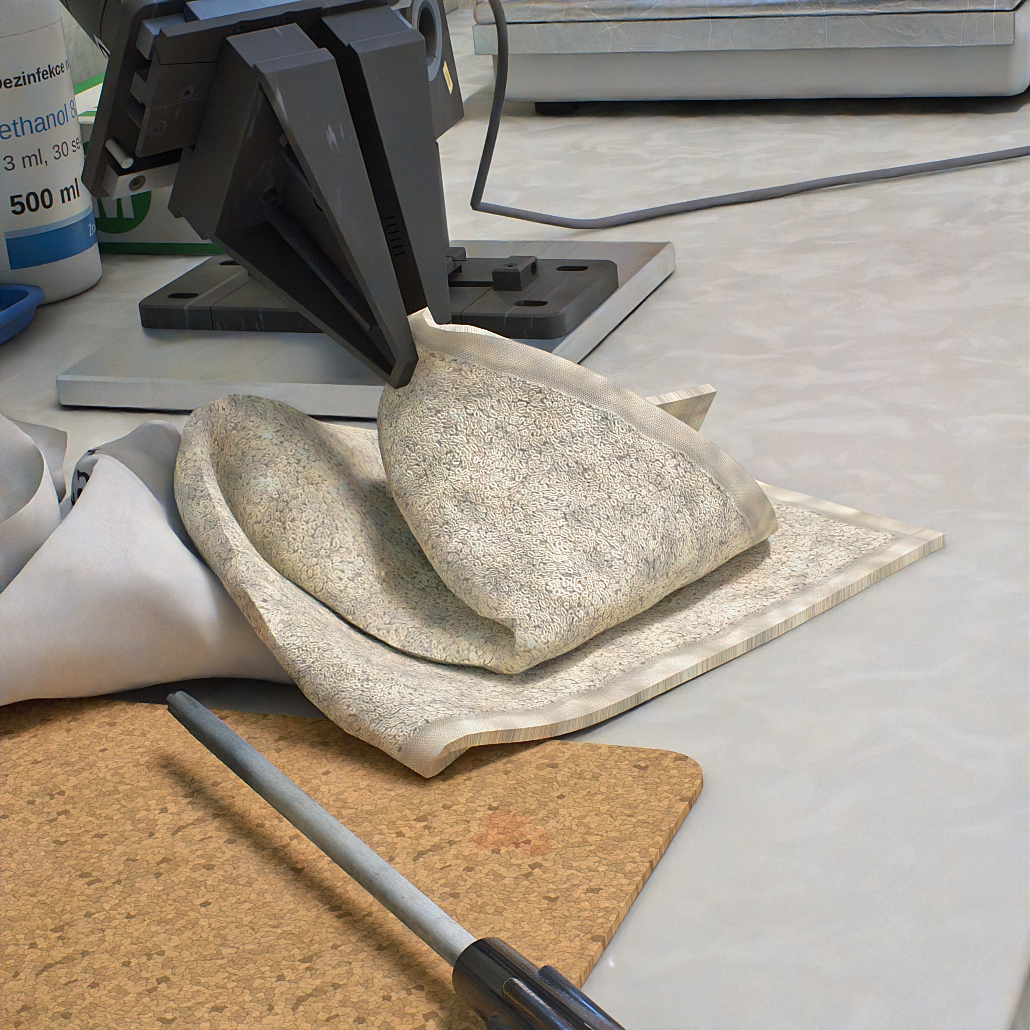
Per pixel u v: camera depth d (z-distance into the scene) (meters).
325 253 0.723
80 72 1.296
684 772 0.633
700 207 1.155
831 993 0.539
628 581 0.692
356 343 0.715
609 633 0.705
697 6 1.307
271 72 0.684
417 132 0.713
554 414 0.704
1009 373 0.904
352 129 0.699
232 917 0.587
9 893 0.608
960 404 0.878
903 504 0.796
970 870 0.581
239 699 0.708
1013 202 1.119
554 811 0.620
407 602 0.712
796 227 1.115
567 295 0.966
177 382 0.947
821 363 0.935
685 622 0.714
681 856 0.600
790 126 1.298
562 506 0.694
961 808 0.609
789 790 0.626
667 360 0.956
